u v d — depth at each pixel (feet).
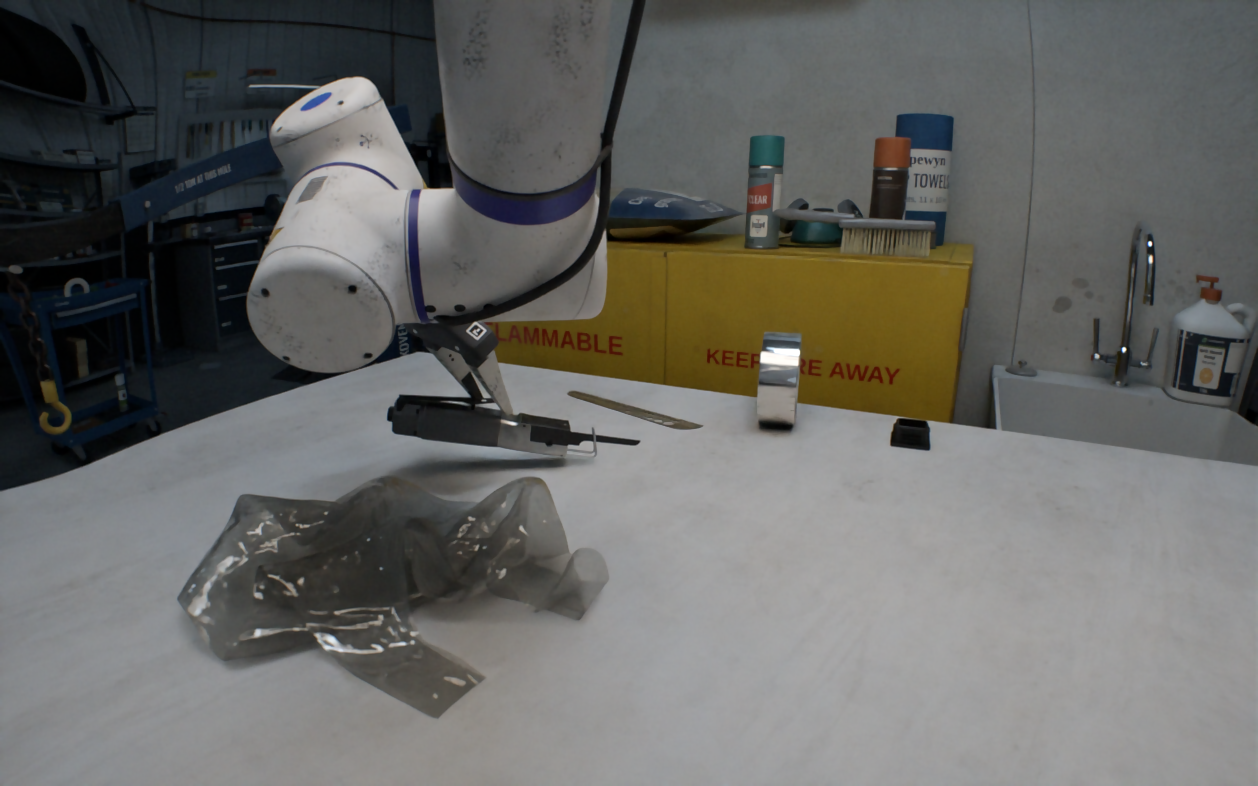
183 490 2.468
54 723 1.289
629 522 2.303
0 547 1.955
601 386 3.856
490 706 1.482
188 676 1.454
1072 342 4.804
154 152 16.017
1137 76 4.070
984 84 4.615
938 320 3.777
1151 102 4.074
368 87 1.796
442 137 26.644
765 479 2.650
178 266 17.348
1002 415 4.772
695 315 4.377
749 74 5.302
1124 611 1.728
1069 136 4.444
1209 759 1.224
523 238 1.509
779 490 2.555
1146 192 4.269
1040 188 4.641
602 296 1.727
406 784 1.252
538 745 1.377
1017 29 4.380
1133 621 1.672
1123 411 4.404
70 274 14.346
